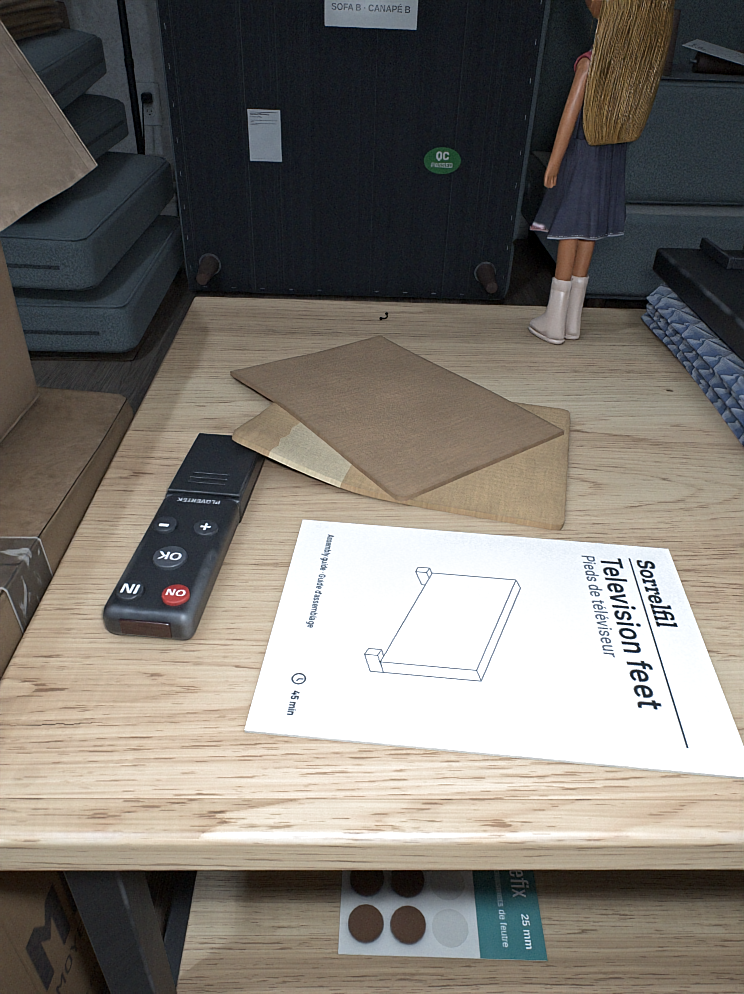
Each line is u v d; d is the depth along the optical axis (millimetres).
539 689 333
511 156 1766
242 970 483
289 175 1780
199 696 325
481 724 317
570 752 307
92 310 1508
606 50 510
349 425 507
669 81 1536
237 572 394
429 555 408
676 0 1969
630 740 313
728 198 1667
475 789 293
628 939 507
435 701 326
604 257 1645
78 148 486
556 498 454
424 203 1824
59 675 332
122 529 420
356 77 1665
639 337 680
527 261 2291
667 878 543
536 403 565
